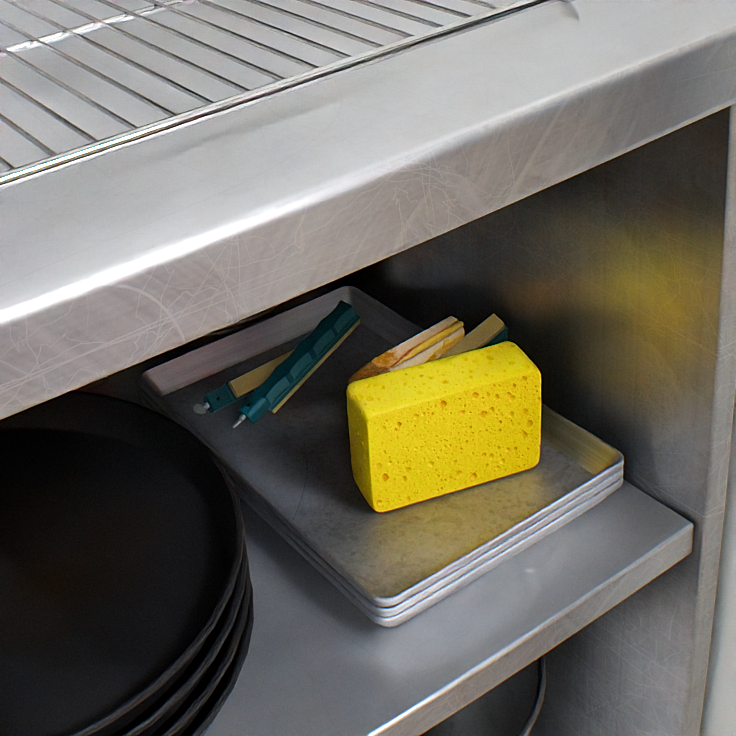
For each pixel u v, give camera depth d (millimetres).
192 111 452
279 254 436
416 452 761
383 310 968
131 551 703
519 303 849
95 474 773
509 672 680
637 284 744
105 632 643
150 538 712
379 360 846
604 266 765
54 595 673
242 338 955
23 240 425
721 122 656
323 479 809
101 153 434
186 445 764
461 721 969
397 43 499
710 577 767
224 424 877
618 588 719
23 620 656
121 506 741
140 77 566
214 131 499
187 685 596
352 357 940
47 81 574
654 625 810
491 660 668
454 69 536
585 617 707
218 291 425
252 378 894
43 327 391
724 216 671
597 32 561
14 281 399
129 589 673
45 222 437
